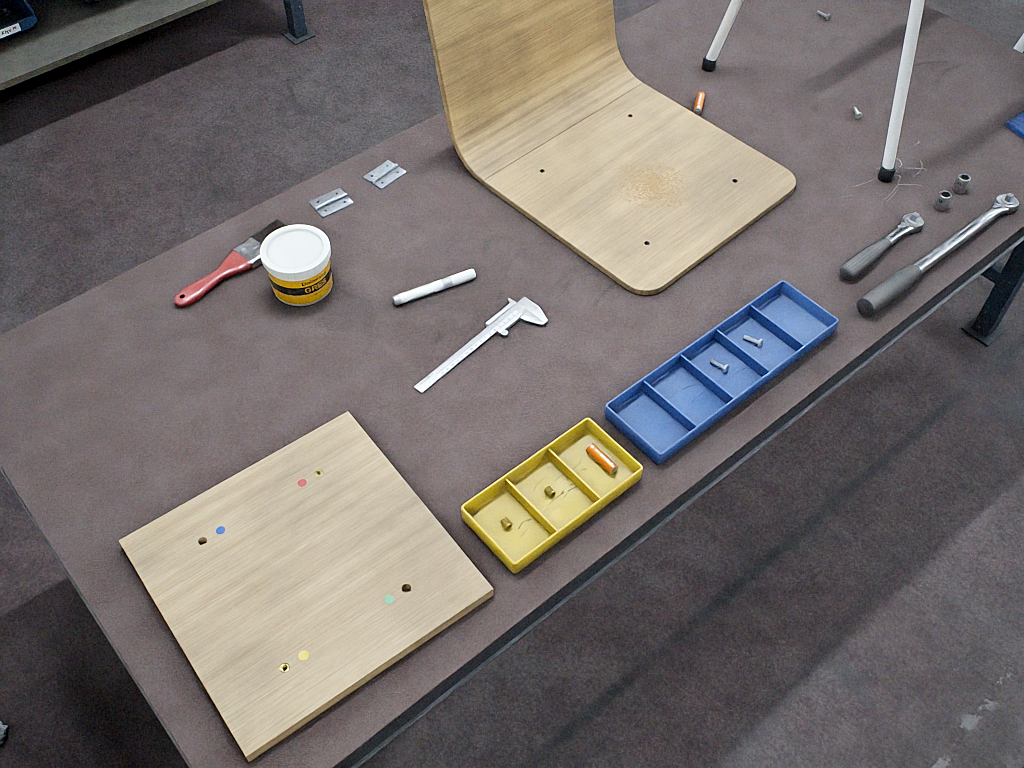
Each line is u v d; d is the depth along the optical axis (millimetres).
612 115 1833
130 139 2721
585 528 1325
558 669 1813
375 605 1239
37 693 1788
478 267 1616
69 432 1421
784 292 1570
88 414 1440
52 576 1927
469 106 1715
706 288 1588
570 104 1837
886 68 1939
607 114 1835
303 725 1167
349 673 1187
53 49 2632
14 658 1827
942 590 1907
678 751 1724
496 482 1336
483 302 1570
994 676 1804
